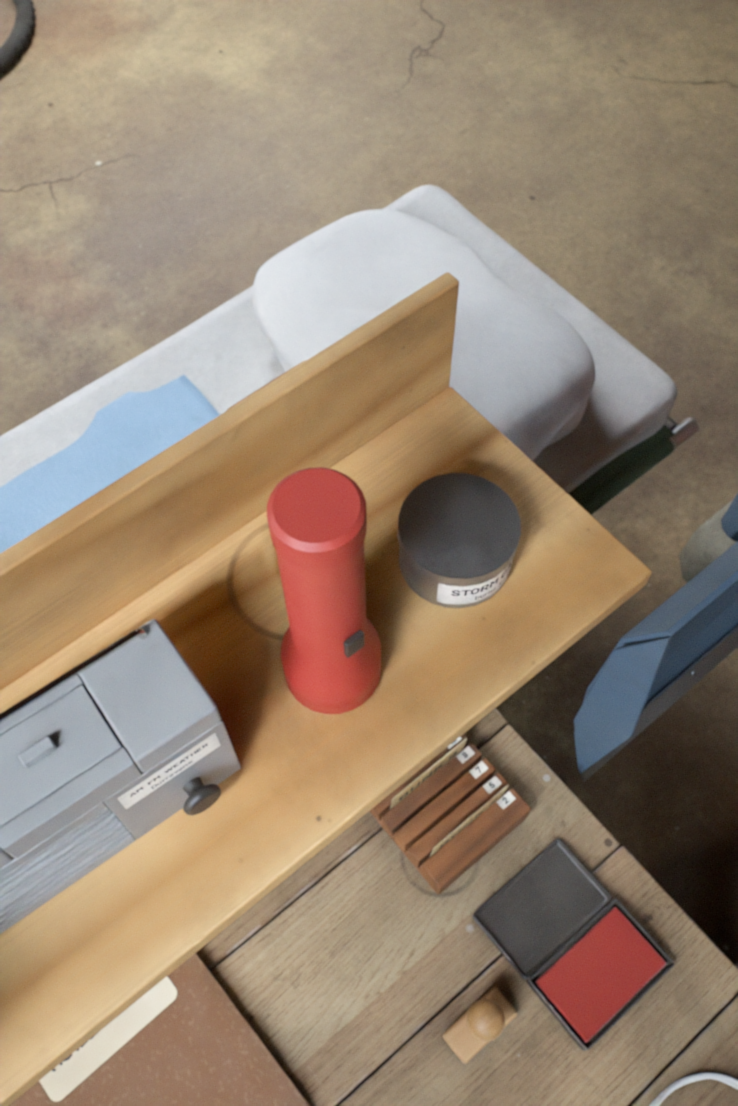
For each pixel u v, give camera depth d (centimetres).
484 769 95.0
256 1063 85.1
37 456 149.9
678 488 203.8
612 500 202.7
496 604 61.8
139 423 152.7
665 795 173.7
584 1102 84.8
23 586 53.9
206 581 62.8
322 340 146.4
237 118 259.8
